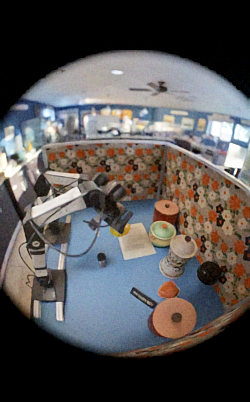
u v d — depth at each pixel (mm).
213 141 4639
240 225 479
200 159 682
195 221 812
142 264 759
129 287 634
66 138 5285
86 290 593
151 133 4365
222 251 584
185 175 877
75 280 631
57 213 377
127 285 643
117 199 476
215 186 622
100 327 439
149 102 5070
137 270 724
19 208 1696
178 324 351
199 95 2374
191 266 749
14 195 1554
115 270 714
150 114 6726
